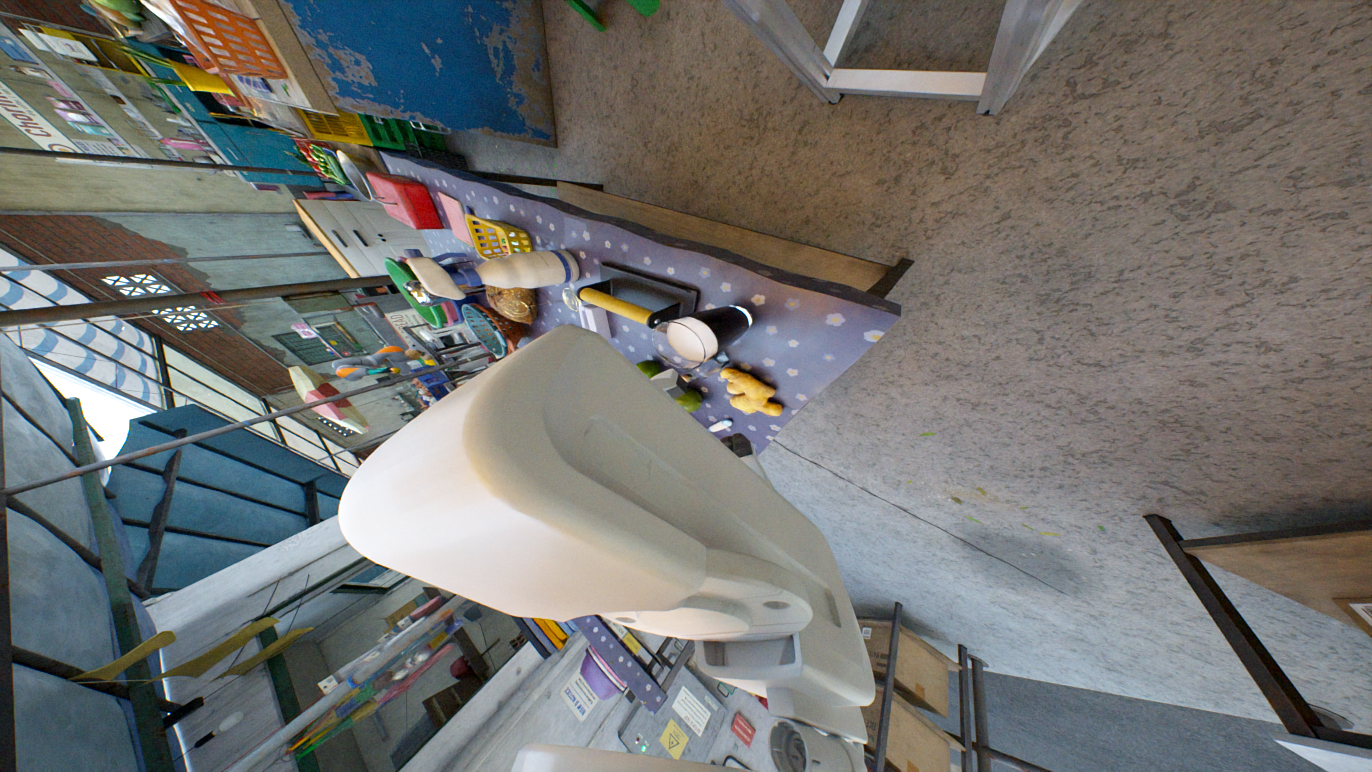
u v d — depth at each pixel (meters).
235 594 2.095
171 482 2.719
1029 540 1.071
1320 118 0.440
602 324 0.600
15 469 1.449
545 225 0.550
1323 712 0.837
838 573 0.134
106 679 1.245
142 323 4.195
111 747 1.114
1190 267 0.573
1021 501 1.010
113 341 3.458
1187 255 0.568
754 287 0.365
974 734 2.124
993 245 0.712
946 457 1.081
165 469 2.790
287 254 3.197
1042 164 0.607
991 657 1.549
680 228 0.945
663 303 0.467
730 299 0.397
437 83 0.971
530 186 1.622
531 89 1.151
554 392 0.059
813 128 0.787
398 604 3.459
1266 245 0.517
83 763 0.993
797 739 0.078
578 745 1.793
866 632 1.848
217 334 4.763
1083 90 0.537
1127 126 0.531
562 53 1.084
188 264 4.157
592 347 0.088
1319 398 0.570
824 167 0.819
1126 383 0.710
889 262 0.853
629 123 1.083
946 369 0.920
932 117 0.657
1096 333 0.693
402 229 2.672
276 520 3.540
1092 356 0.718
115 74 3.109
